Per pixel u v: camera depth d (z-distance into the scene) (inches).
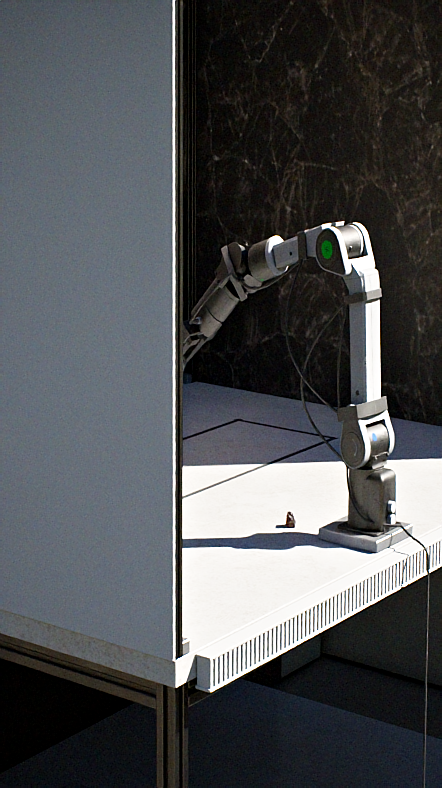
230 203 175.37
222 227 176.31
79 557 112.56
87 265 109.33
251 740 166.77
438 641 208.48
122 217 107.20
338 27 165.53
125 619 110.82
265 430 162.07
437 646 208.64
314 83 167.84
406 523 132.85
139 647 110.38
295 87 169.18
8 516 115.94
